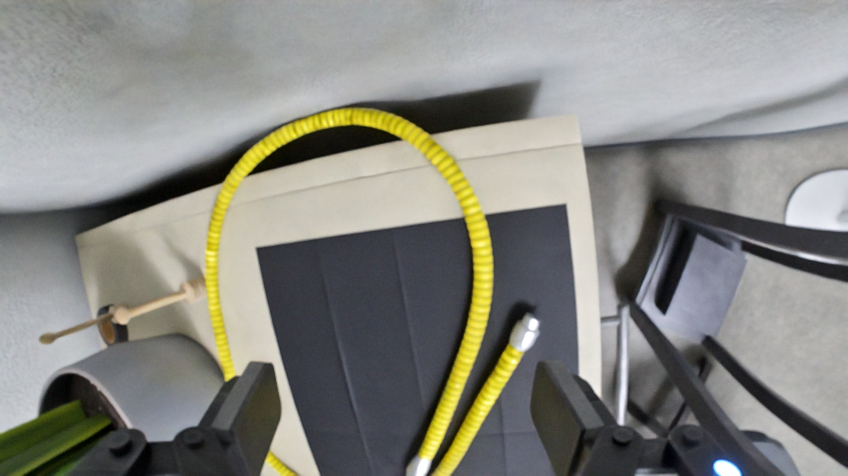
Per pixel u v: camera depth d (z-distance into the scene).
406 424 0.306
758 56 0.205
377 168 0.280
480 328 0.269
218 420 0.081
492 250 0.271
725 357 0.864
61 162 0.199
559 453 0.094
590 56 0.225
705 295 0.917
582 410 0.090
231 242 0.318
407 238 0.283
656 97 0.371
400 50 0.189
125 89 0.133
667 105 0.425
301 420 0.330
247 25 0.122
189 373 0.296
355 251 0.293
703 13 0.140
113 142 0.198
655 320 1.057
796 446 1.111
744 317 1.105
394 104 0.309
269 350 0.325
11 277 0.326
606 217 1.193
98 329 0.374
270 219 0.306
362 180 0.284
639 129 0.718
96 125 0.159
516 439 0.287
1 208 0.299
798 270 0.681
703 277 0.914
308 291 0.307
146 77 0.131
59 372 0.225
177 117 0.202
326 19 0.136
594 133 0.740
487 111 0.397
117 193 0.383
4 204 0.284
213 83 0.170
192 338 0.349
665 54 0.211
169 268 0.343
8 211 0.317
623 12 0.148
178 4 0.090
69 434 0.213
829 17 0.162
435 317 0.287
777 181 1.012
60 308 0.364
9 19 0.082
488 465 0.296
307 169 0.292
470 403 0.291
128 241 0.357
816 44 0.198
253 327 0.326
